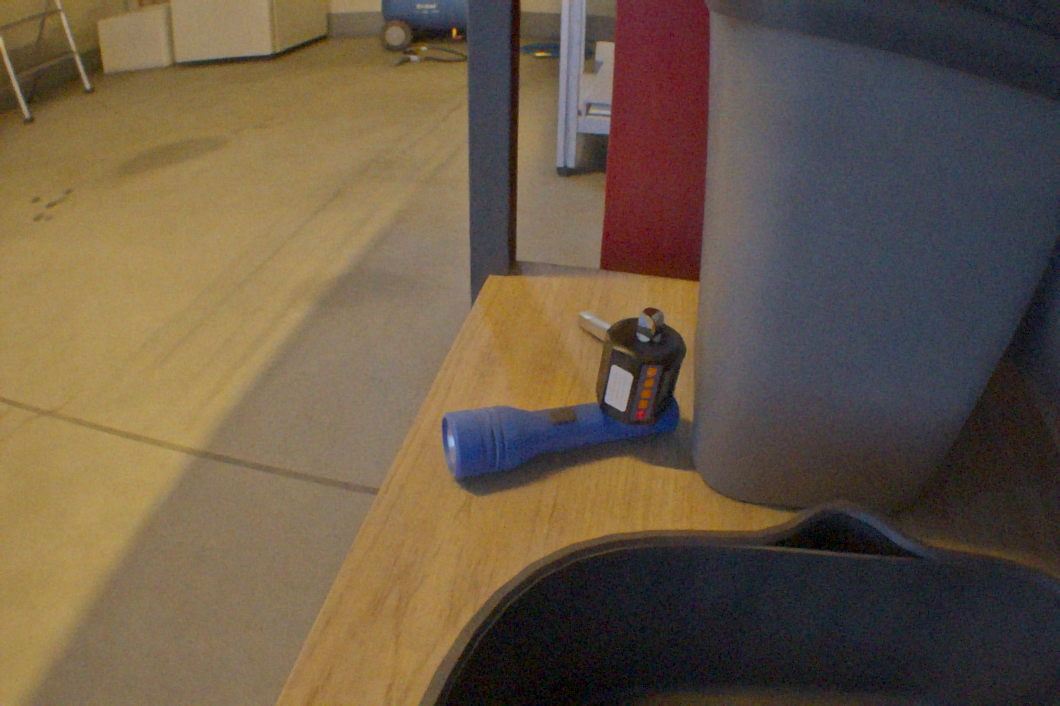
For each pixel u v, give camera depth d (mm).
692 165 704
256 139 1781
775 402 392
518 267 718
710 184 463
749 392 396
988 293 315
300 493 723
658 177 720
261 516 693
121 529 661
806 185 309
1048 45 220
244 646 560
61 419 804
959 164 279
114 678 511
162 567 625
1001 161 270
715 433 434
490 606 260
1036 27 220
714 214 414
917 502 442
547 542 425
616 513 445
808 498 435
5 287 1116
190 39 2771
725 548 289
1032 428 505
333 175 1513
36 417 805
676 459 486
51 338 966
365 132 1788
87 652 529
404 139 1727
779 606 298
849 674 311
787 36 270
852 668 308
